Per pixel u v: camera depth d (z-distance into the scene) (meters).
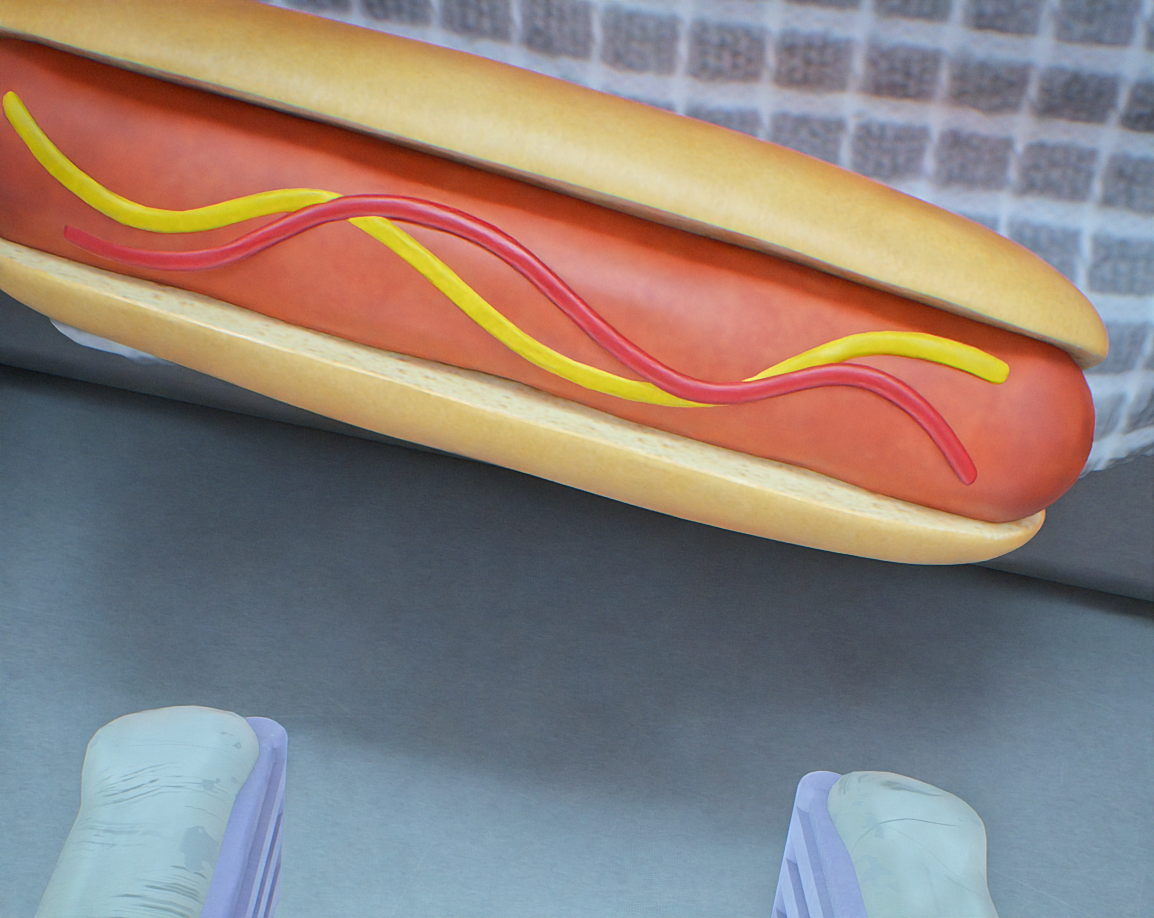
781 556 0.404
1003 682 0.391
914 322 0.251
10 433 0.395
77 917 0.122
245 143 0.242
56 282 0.247
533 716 0.368
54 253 0.250
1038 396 0.250
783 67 0.253
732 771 0.367
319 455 0.403
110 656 0.363
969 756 0.378
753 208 0.241
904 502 0.261
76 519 0.383
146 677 0.361
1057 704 0.389
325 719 0.361
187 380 0.391
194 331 0.249
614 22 0.252
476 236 0.242
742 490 0.255
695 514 0.262
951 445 0.250
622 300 0.245
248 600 0.376
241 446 0.402
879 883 0.135
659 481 0.256
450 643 0.377
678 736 0.370
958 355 0.248
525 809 0.355
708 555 0.401
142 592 0.374
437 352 0.252
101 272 0.251
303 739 0.357
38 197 0.242
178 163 0.240
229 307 0.253
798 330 0.247
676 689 0.378
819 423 0.251
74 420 0.399
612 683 0.376
